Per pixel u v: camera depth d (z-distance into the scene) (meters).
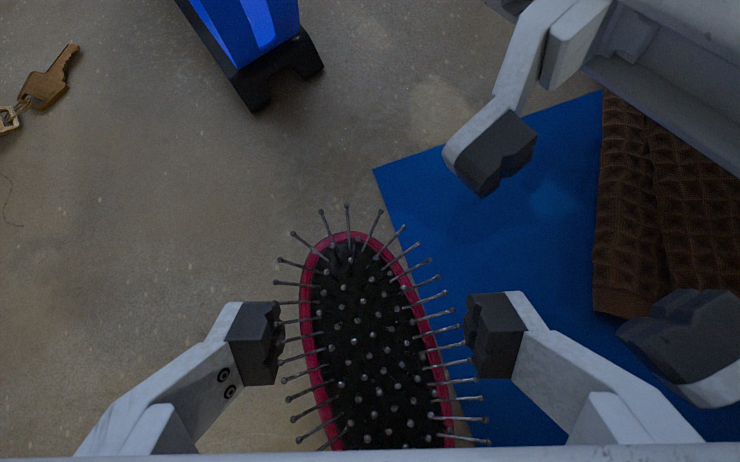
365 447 0.086
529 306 0.083
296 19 0.141
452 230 0.143
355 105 0.171
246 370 0.083
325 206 0.156
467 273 0.137
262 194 0.162
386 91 0.171
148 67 0.199
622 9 0.072
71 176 0.181
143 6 0.216
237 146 0.173
